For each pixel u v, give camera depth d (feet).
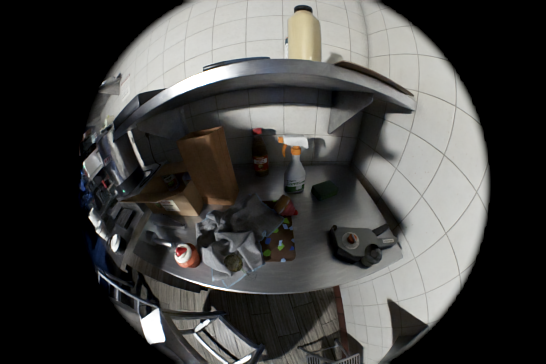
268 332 1.680
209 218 1.275
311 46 0.452
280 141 1.176
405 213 0.966
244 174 1.957
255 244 0.991
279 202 1.206
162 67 0.728
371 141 1.543
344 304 1.852
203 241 0.972
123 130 0.472
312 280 0.805
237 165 2.153
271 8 0.444
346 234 0.998
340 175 1.913
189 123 1.543
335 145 1.987
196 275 0.763
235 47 0.906
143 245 0.811
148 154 1.710
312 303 2.366
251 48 0.955
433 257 0.425
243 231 1.013
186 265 0.704
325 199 1.512
